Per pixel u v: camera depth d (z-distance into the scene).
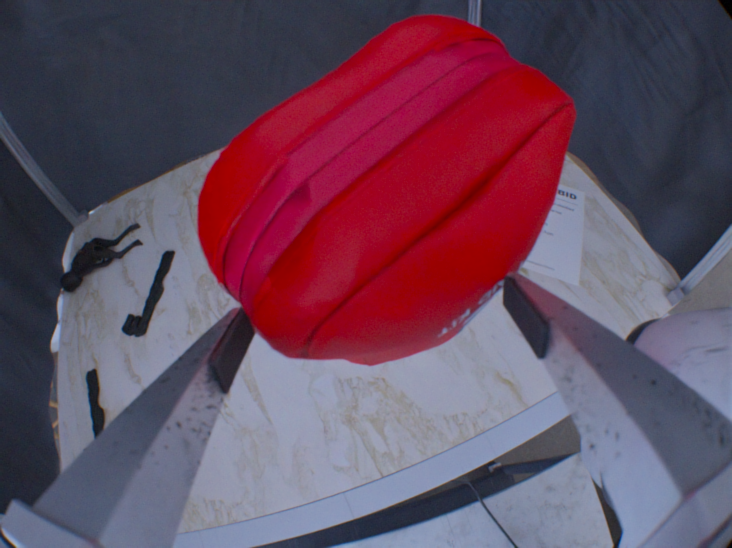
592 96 0.420
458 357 0.377
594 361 0.064
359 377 0.379
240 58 0.517
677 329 0.092
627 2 0.262
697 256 0.336
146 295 0.472
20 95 0.352
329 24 0.510
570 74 0.433
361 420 0.354
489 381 0.358
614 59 0.345
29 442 0.304
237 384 0.389
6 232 0.379
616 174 0.441
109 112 0.472
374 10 0.514
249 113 0.611
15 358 0.344
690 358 0.079
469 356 0.376
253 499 0.319
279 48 0.529
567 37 0.396
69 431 0.369
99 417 0.368
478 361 0.371
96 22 0.346
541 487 0.478
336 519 0.305
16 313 0.379
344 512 0.308
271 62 0.548
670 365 0.085
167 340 0.429
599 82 0.394
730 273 1.246
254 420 0.365
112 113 0.476
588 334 0.073
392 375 0.376
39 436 0.332
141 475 0.054
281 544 0.830
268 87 0.587
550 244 0.436
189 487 0.068
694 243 0.336
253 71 0.548
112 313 0.464
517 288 0.103
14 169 0.415
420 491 0.312
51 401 1.077
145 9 0.369
